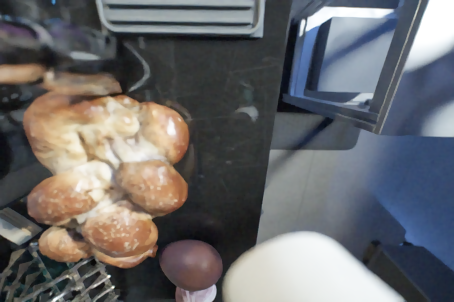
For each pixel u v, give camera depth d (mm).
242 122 201
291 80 887
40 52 85
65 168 168
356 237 1483
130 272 296
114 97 177
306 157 1201
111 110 161
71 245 192
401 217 1405
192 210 248
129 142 169
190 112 196
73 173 161
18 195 236
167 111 170
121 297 314
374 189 1303
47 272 270
